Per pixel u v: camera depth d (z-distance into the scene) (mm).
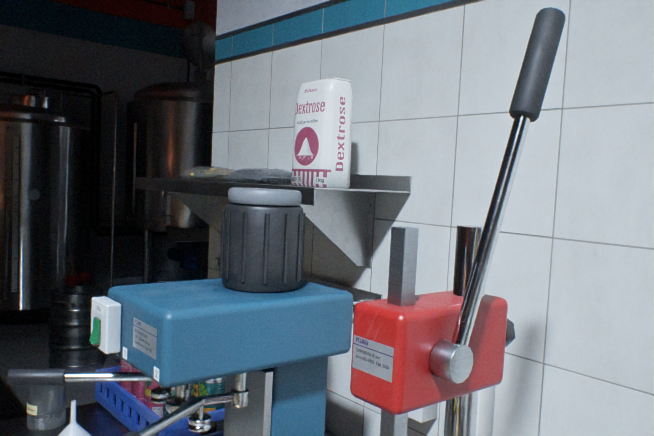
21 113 5051
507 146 553
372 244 1239
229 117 1681
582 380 898
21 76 5939
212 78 5733
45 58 6135
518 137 550
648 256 825
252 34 1587
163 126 5488
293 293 903
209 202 1600
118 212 6752
